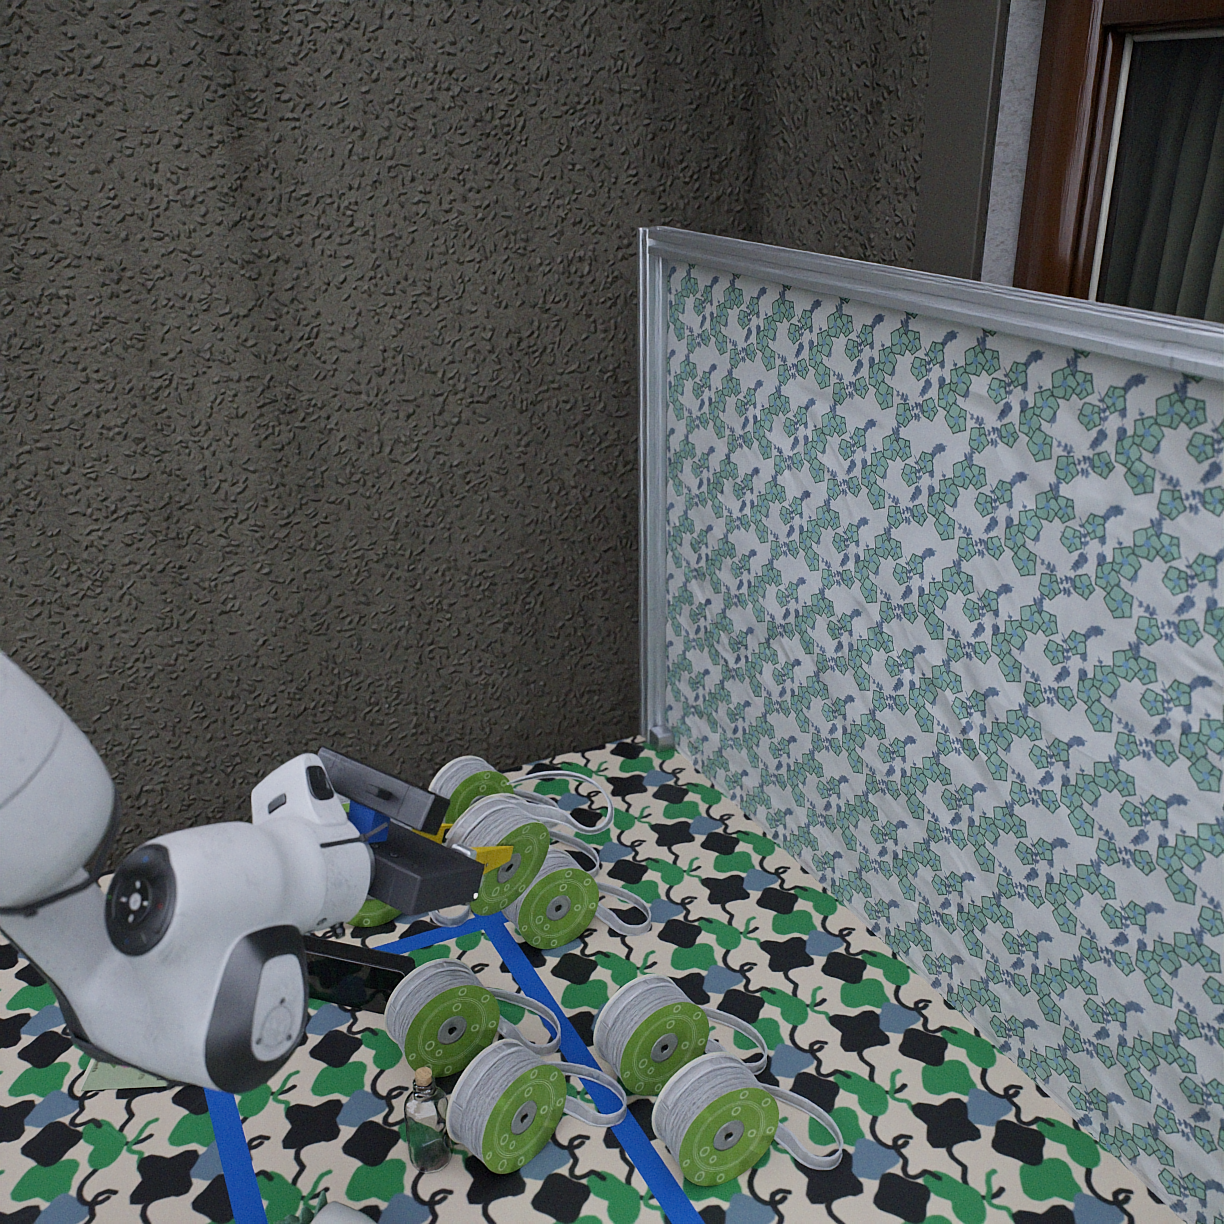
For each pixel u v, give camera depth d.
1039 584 1.022
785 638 1.414
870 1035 1.212
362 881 0.886
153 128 1.419
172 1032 0.780
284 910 0.824
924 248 1.458
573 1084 1.157
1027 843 1.097
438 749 1.898
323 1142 1.097
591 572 1.902
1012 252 1.406
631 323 1.777
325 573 1.711
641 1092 1.131
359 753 1.840
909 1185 1.045
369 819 0.929
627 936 1.360
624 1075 1.111
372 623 1.771
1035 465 1.000
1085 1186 1.041
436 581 1.791
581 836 1.546
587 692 1.983
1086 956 1.055
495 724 1.927
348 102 1.501
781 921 1.381
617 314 1.762
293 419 1.613
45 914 0.784
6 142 1.361
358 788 0.935
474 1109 1.030
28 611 1.555
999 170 1.356
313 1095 1.149
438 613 1.812
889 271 1.106
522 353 1.720
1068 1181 1.046
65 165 1.394
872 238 1.563
